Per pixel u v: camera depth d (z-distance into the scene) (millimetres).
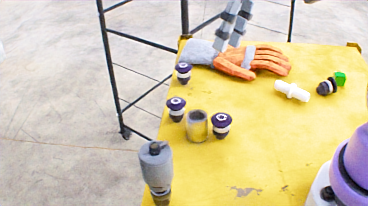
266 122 589
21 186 1646
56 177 1705
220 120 535
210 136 568
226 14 433
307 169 493
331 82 631
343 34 2950
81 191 1627
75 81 2470
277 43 830
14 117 2144
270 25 3115
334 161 373
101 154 1842
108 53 1561
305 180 475
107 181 1681
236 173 498
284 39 2869
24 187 1641
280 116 600
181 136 572
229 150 539
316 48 805
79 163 1788
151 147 397
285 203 445
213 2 3656
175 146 553
